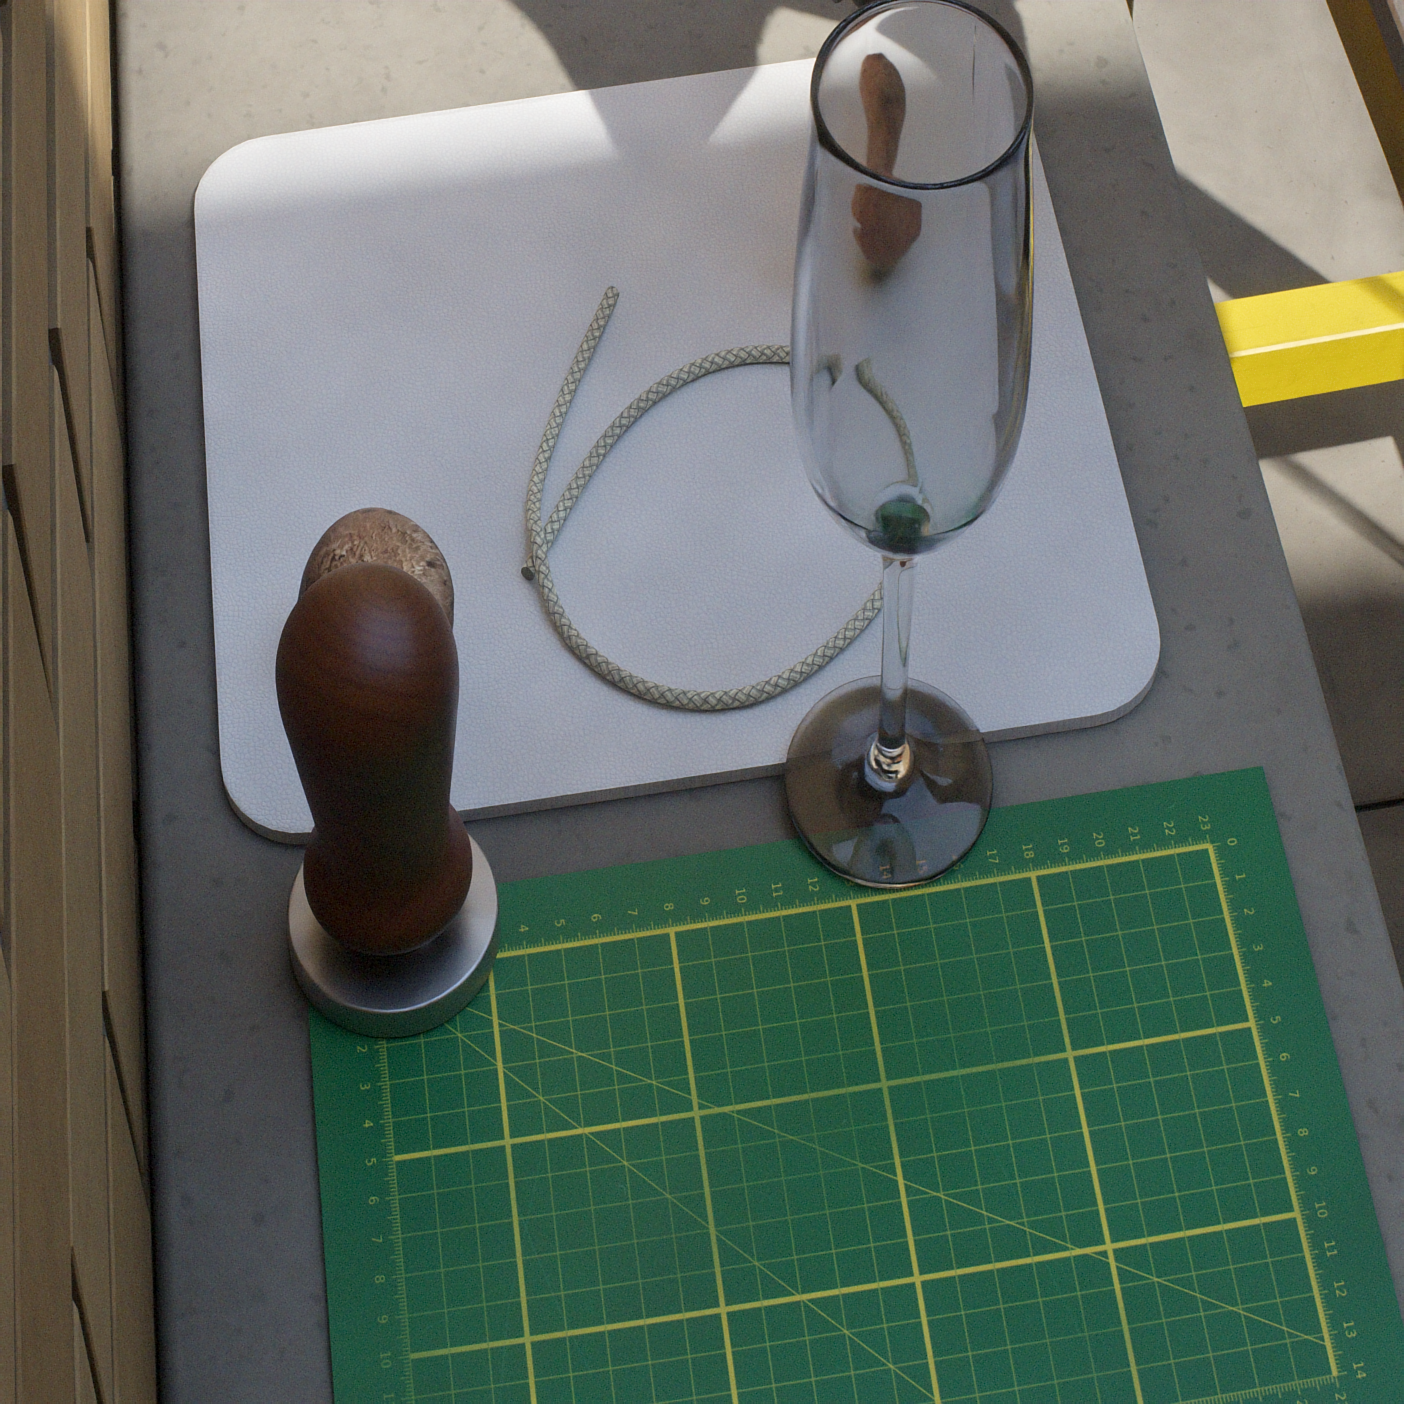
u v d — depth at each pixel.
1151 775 0.976
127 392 1.099
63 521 0.880
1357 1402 0.854
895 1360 0.874
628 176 1.126
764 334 1.081
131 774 1.020
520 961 0.955
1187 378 1.062
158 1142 0.934
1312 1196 0.890
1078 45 1.152
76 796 0.849
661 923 0.958
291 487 1.060
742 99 1.143
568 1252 0.900
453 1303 0.894
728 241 1.106
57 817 0.791
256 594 1.036
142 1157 0.926
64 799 0.820
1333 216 2.086
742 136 1.133
